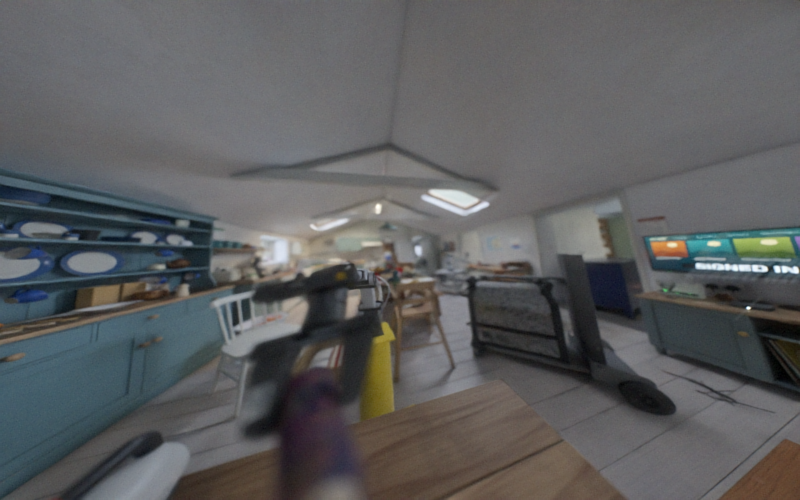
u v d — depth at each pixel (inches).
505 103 47.90
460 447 11.43
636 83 36.38
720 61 30.55
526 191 83.54
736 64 30.35
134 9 23.70
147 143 39.66
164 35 26.70
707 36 28.55
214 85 34.79
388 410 23.95
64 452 30.50
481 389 16.01
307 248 172.58
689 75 33.16
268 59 34.41
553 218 111.84
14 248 34.51
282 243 147.71
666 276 55.59
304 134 55.39
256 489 9.88
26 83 25.73
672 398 35.57
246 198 75.07
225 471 10.80
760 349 35.98
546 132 52.37
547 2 30.00
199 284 65.99
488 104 49.52
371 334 8.18
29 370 28.05
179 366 49.09
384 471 10.38
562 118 47.25
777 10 24.85
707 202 48.08
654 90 36.58
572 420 32.22
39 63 24.62
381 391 23.66
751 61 29.60
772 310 36.66
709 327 41.39
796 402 33.38
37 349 28.81
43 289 37.60
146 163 43.80
